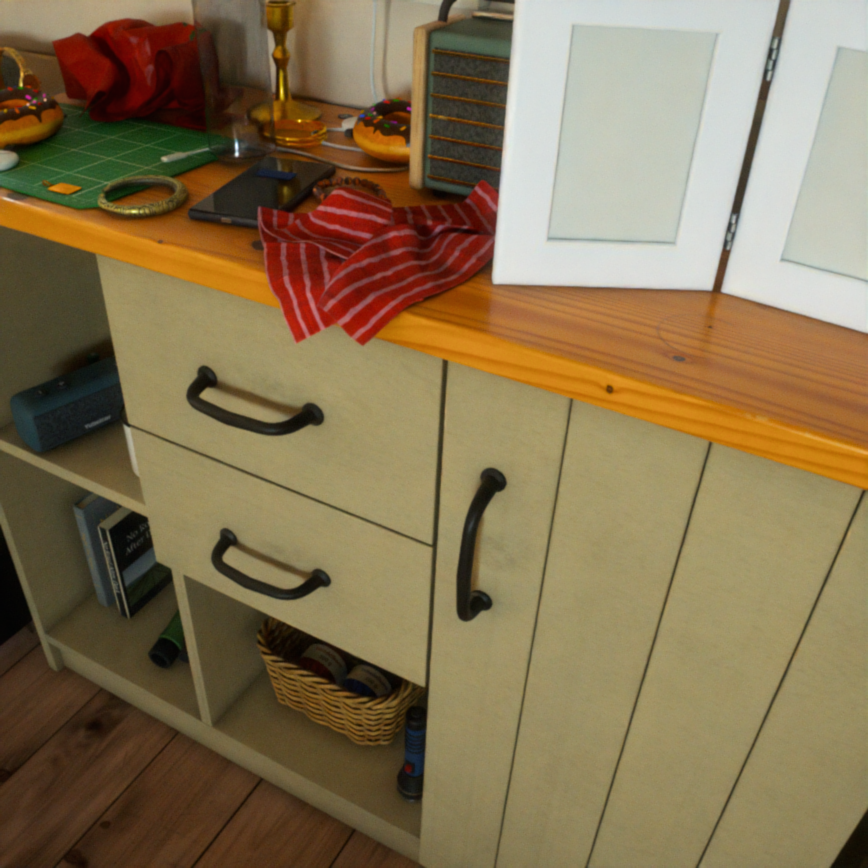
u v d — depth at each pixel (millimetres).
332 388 673
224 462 794
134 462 983
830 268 586
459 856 952
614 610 648
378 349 630
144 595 1292
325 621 840
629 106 558
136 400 806
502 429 612
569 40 526
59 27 1154
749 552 564
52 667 1298
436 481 671
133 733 1217
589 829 807
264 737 1122
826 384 531
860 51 513
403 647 800
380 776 1083
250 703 1165
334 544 771
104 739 1206
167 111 965
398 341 598
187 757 1191
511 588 690
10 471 1098
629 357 547
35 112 829
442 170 746
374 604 788
